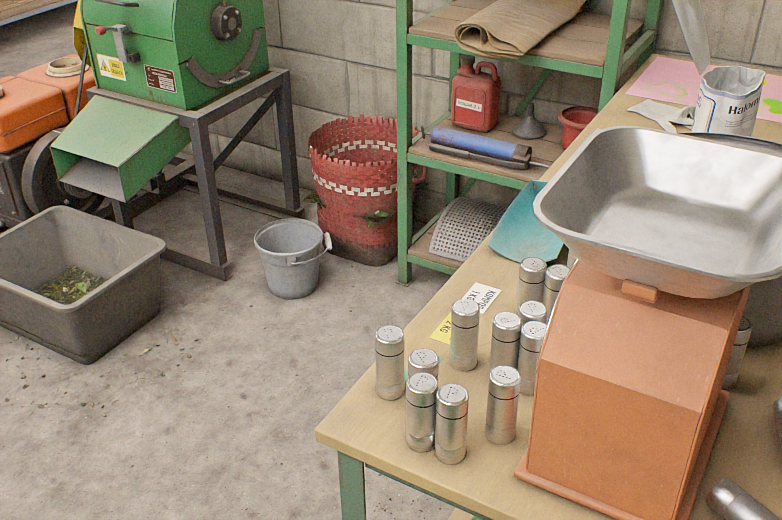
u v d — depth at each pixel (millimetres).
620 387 815
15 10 4657
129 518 1895
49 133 2664
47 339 2377
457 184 2811
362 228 2665
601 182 913
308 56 2893
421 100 2737
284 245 2692
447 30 2170
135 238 2491
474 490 944
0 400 2235
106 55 2497
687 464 819
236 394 2243
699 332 793
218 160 3113
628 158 937
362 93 2850
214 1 2405
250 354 2385
